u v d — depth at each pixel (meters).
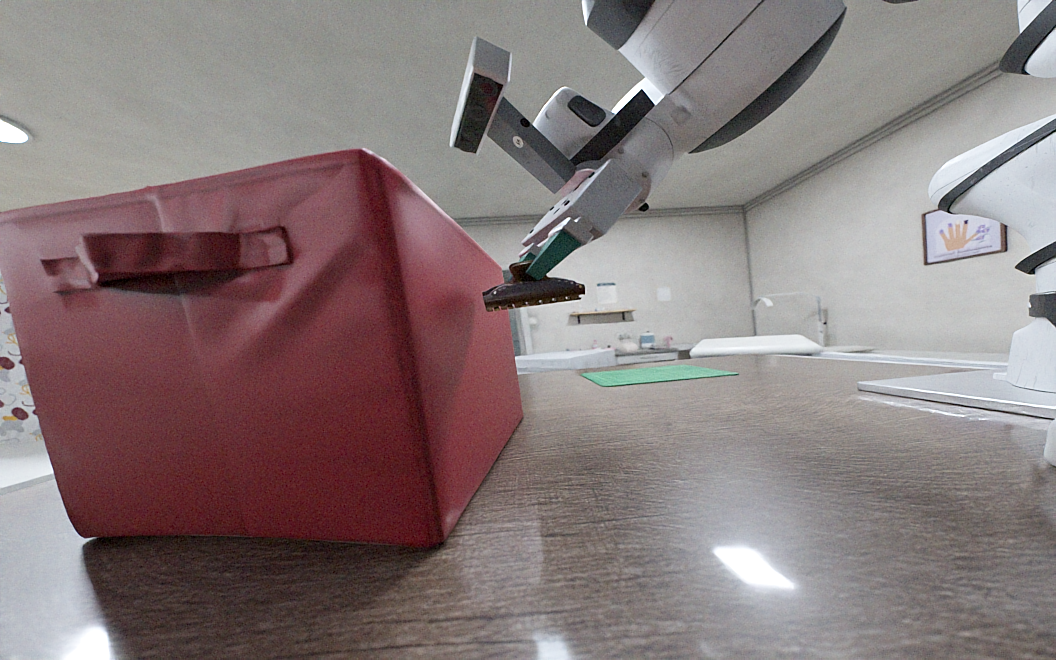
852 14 1.281
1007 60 0.316
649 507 0.190
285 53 1.251
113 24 1.096
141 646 0.123
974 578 0.123
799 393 0.438
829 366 0.640
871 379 0.490
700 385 0.552
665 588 0.130
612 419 0.385
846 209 2.411
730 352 1.557
